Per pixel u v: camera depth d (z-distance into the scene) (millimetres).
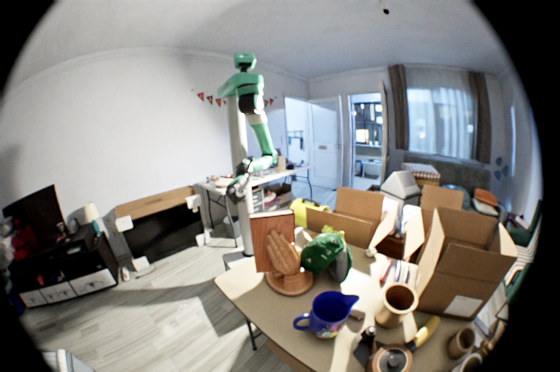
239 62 792
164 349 677
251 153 2770
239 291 511
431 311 240
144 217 1488
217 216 2517
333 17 1121
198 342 793
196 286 1335
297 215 2020
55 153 844
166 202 1806
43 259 553
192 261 1690
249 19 1233
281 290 491
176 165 1980
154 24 922
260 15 1173
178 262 1661
